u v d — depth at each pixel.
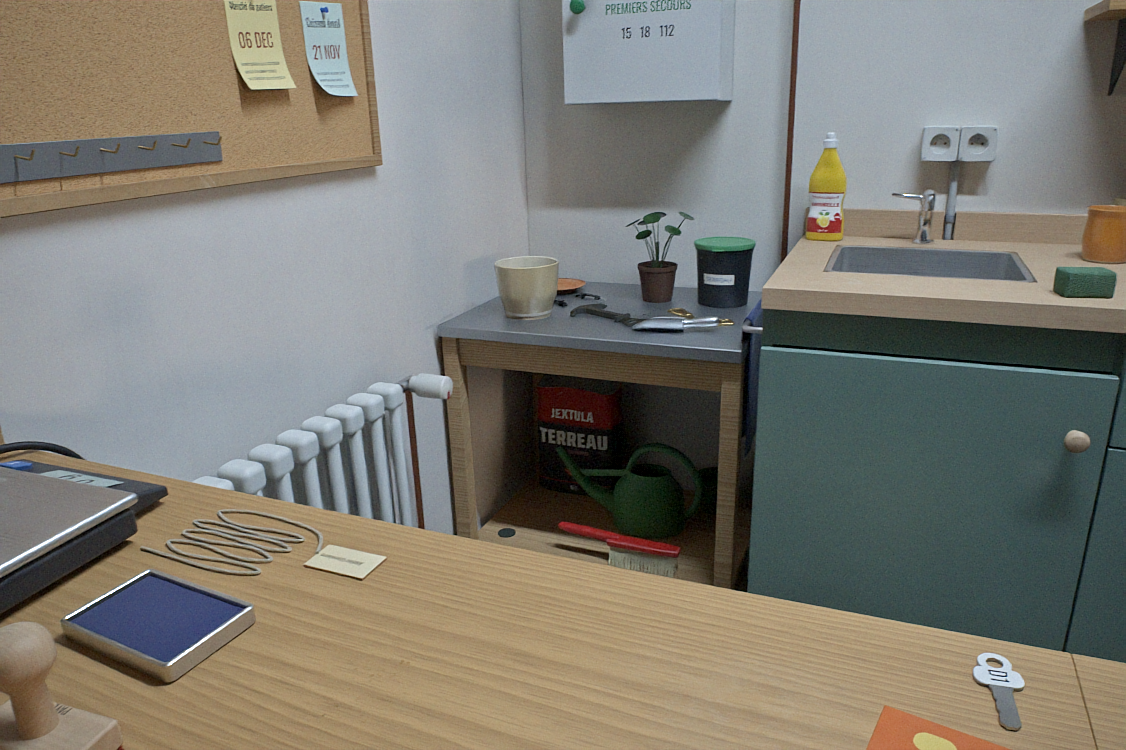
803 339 1.318
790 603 0.445
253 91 1.149
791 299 1.286
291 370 1.305
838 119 1.720
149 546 0.526
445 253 1.717
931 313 1.210
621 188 1.957
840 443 1.328
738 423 1.502
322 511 0.567
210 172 1.092
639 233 1.783
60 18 0.872
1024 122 1.587
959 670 0.387
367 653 0.415
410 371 1.635
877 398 1.281
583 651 0.412
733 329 1.583
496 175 1.897
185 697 0.386
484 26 1.775
